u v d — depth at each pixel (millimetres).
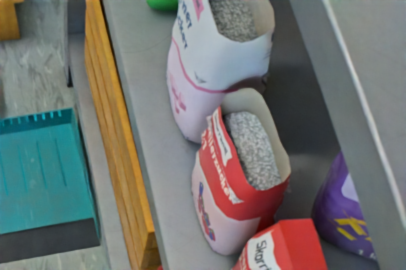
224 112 644
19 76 1412
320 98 776
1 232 1289
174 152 754
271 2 824
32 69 1417
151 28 811
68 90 1399
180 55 700
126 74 789
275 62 793
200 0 636
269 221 658
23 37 1445
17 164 1339
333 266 707
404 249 263
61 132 1362
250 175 623
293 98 777
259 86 679
